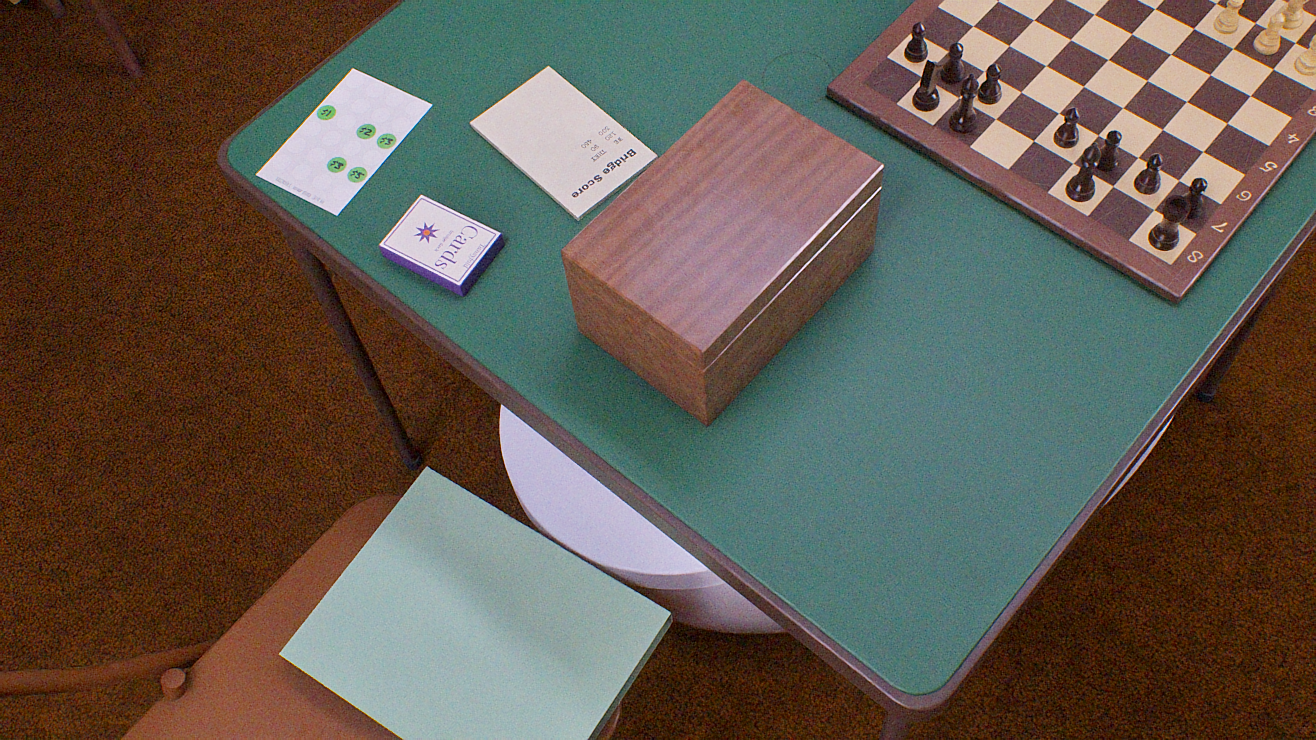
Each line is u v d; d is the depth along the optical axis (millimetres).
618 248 1088
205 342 2066
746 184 1111
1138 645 1740
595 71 1349
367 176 1299
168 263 2145
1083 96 1275
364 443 1960
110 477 1959
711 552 1089
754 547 1085
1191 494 1839
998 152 1249
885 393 1147
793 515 1097
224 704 1311
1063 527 1077
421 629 1309
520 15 1394
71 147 2280
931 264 1209
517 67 1358
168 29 2403
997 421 1127
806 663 1756
